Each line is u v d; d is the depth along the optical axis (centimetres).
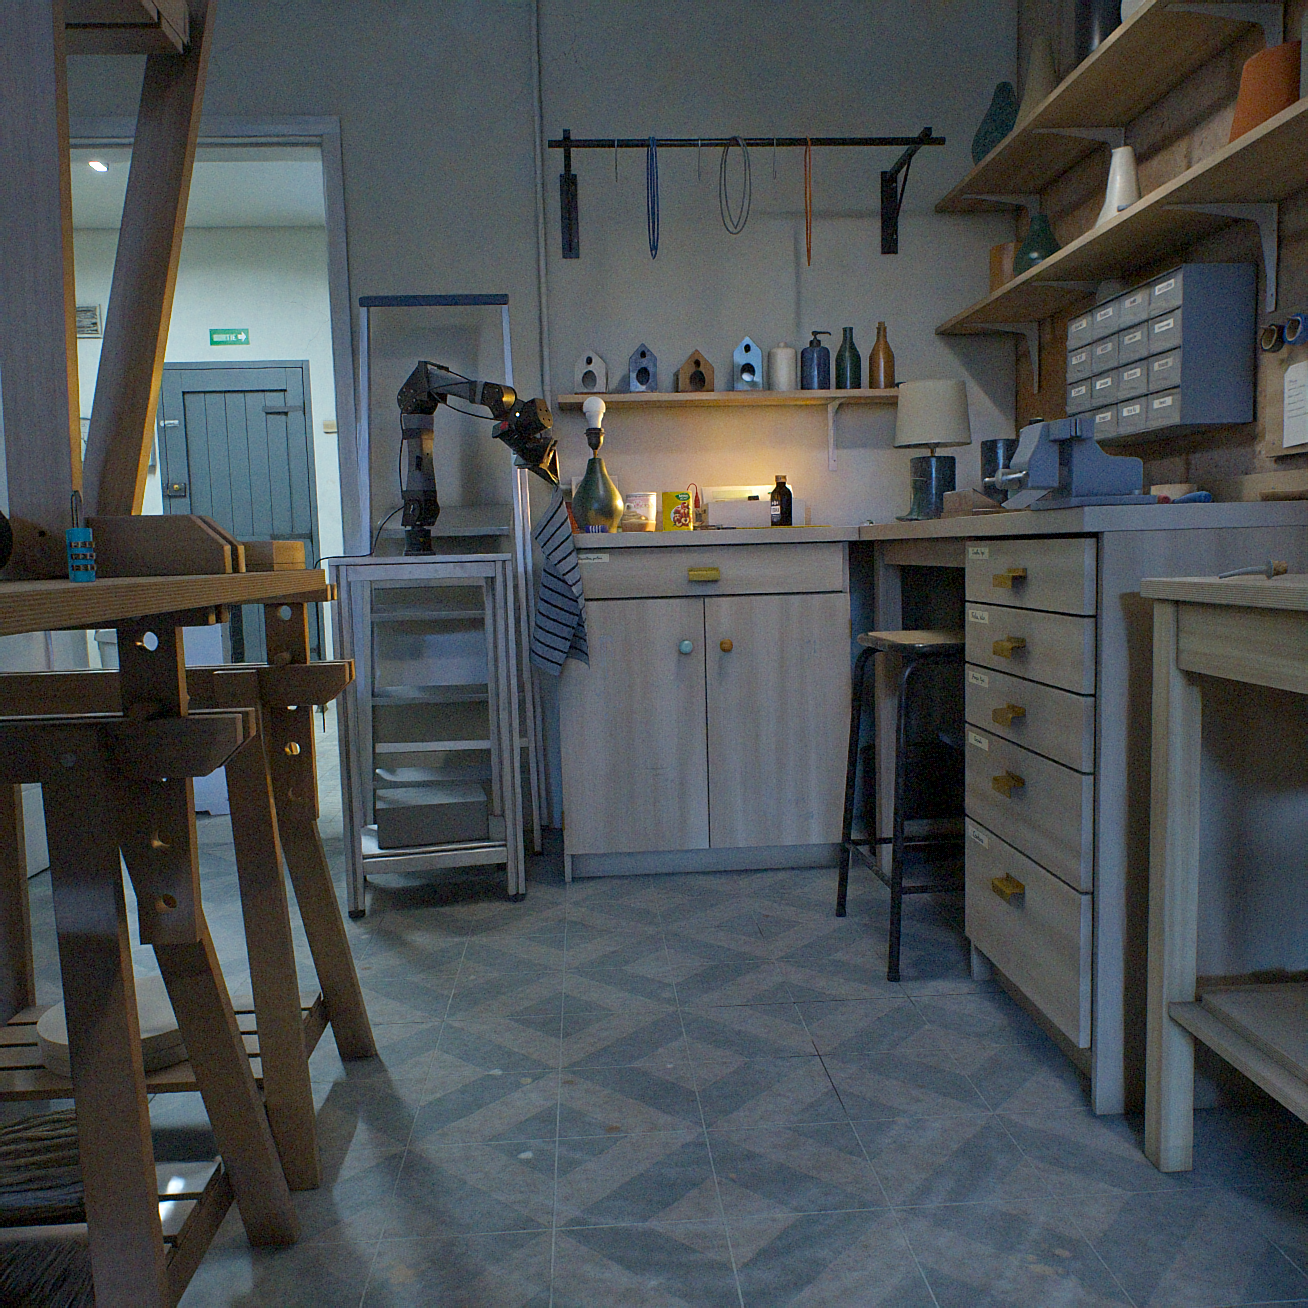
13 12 90.6
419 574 260.3
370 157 322.1
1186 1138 149.1
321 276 688.1
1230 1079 165.6
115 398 118.1
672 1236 138.7
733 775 286.2
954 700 348.5
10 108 92.7
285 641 163.7
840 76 327.8
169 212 120.8
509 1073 183.3
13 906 177.8
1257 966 164.1
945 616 345.7
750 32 325.1
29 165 94.1
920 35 328.1
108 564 108.4
